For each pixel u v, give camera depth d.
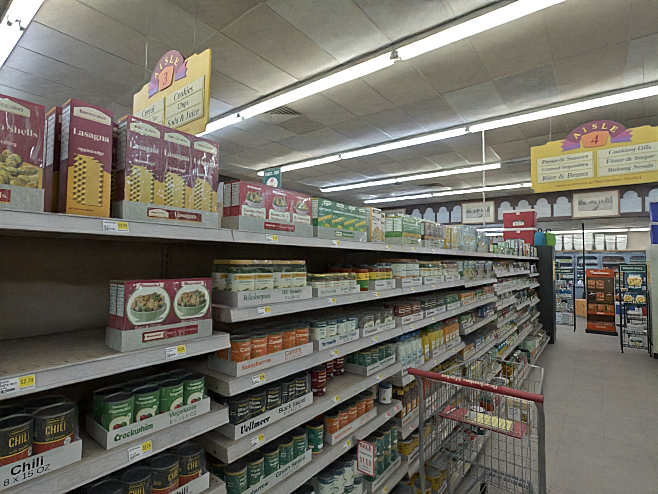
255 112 4.824
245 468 1.172
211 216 1.076
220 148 6.728
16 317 1.006
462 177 8.824
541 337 6.105
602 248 12.963
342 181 9.426
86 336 1.031
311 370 1.506
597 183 3.686
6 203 0.703
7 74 4.078
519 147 6.464
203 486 1.038
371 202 12.129
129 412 0.887
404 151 6.780
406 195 11.218
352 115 5.125
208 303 1.068
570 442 3.047
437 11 2.969
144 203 0.918
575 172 3.801
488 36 3.288
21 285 1.016
